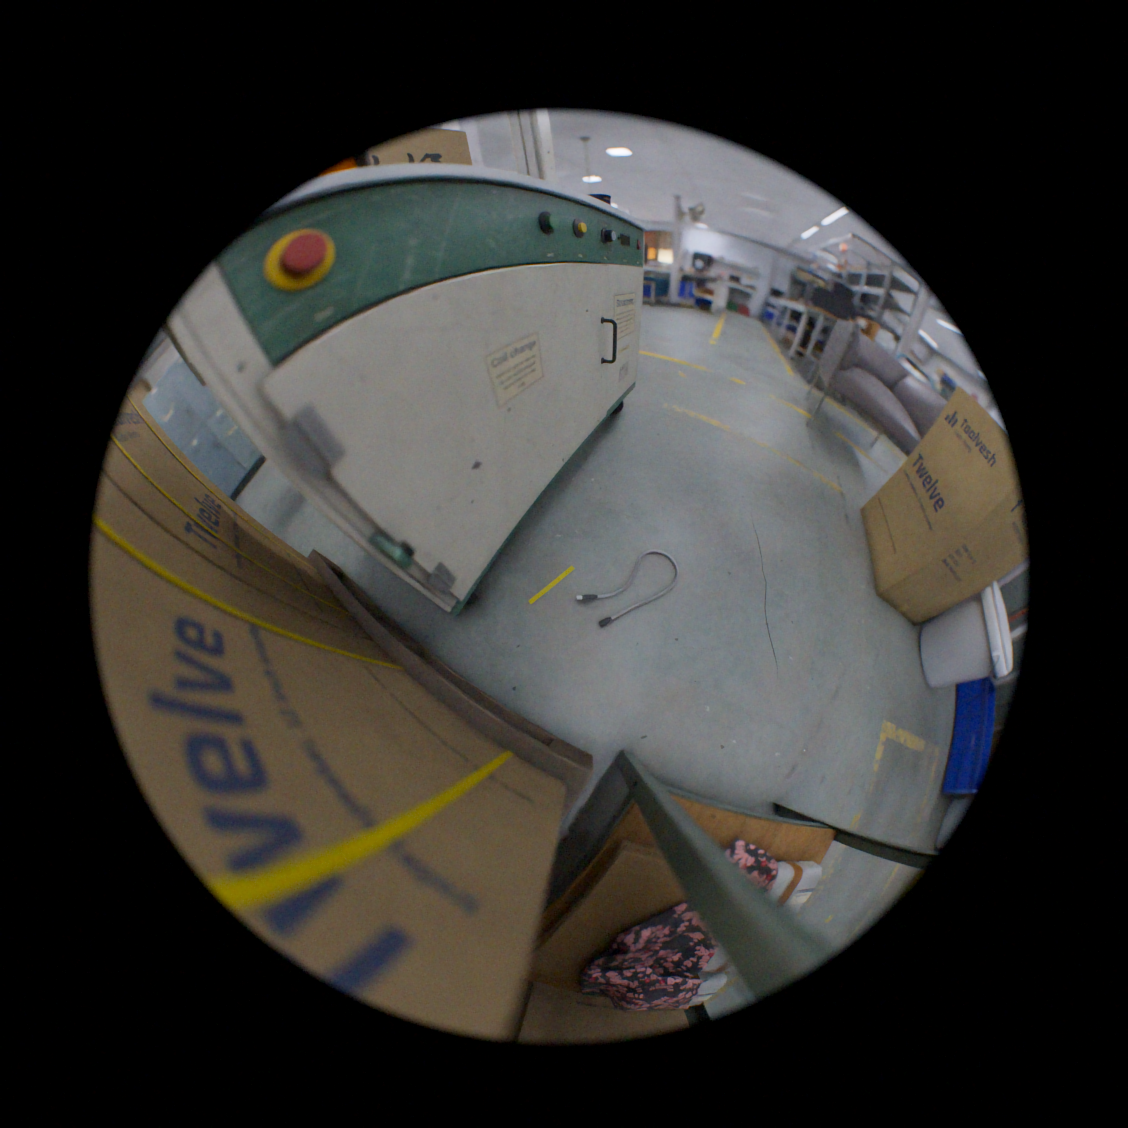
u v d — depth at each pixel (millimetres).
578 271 260
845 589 537
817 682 447
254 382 71
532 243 173
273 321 52
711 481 748
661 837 147
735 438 852
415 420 227
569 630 586
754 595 574
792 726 416
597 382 545
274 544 402
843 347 441
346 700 199
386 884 51
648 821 187
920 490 293
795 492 714
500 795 215
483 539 453
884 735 303
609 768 447
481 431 325
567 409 493
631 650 553
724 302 3338
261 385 75
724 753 425
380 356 150
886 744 285
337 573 669
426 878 69
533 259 198
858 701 387
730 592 585
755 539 643
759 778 379
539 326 290
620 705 505
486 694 528
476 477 364
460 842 116
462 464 326
